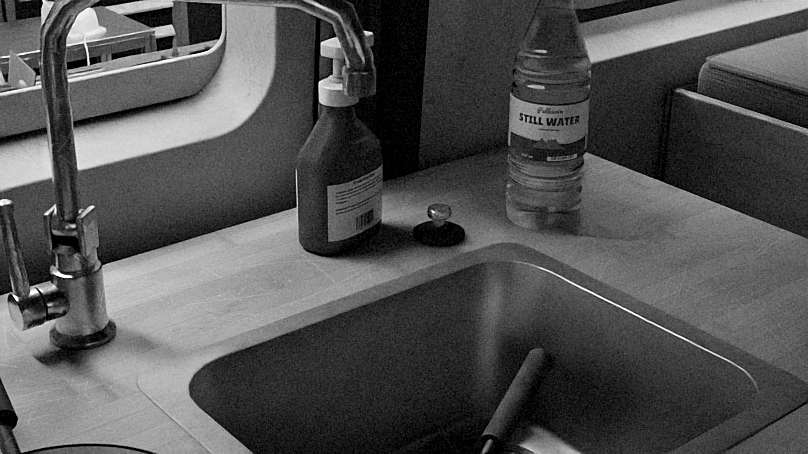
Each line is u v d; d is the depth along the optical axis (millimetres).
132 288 908
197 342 836
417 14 1095
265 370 843
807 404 773
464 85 1149
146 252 964
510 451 954
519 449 955
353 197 950
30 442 725
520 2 1148
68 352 822
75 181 794
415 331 926
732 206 1334
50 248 809
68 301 815
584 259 961
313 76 1047
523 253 966
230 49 1056
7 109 953
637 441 899
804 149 1242
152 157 974
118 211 974
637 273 940
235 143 1022
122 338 840
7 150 952
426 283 920
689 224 1025
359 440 919
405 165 1163
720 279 932
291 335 849
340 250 961
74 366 805
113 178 958
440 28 1112
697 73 1403
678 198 1075
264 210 1072
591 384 926
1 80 2983
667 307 890
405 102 1131
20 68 2882
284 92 1033
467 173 1123
